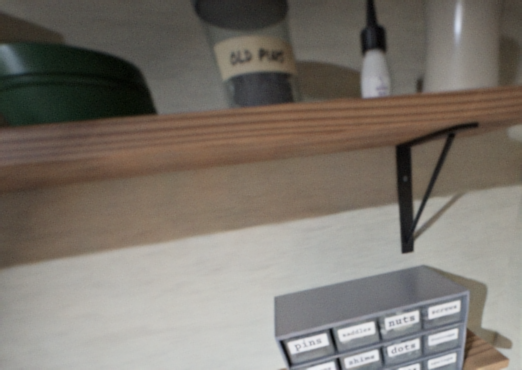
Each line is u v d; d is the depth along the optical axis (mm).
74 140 172
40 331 382
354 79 336
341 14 304
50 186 301
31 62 177
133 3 261
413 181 420
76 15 255
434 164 415
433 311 378
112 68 201
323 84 331
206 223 371
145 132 179
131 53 276
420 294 377
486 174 447
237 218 379
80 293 372
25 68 178
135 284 385
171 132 182
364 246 452
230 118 187
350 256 454
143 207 343
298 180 376
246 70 219
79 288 369
